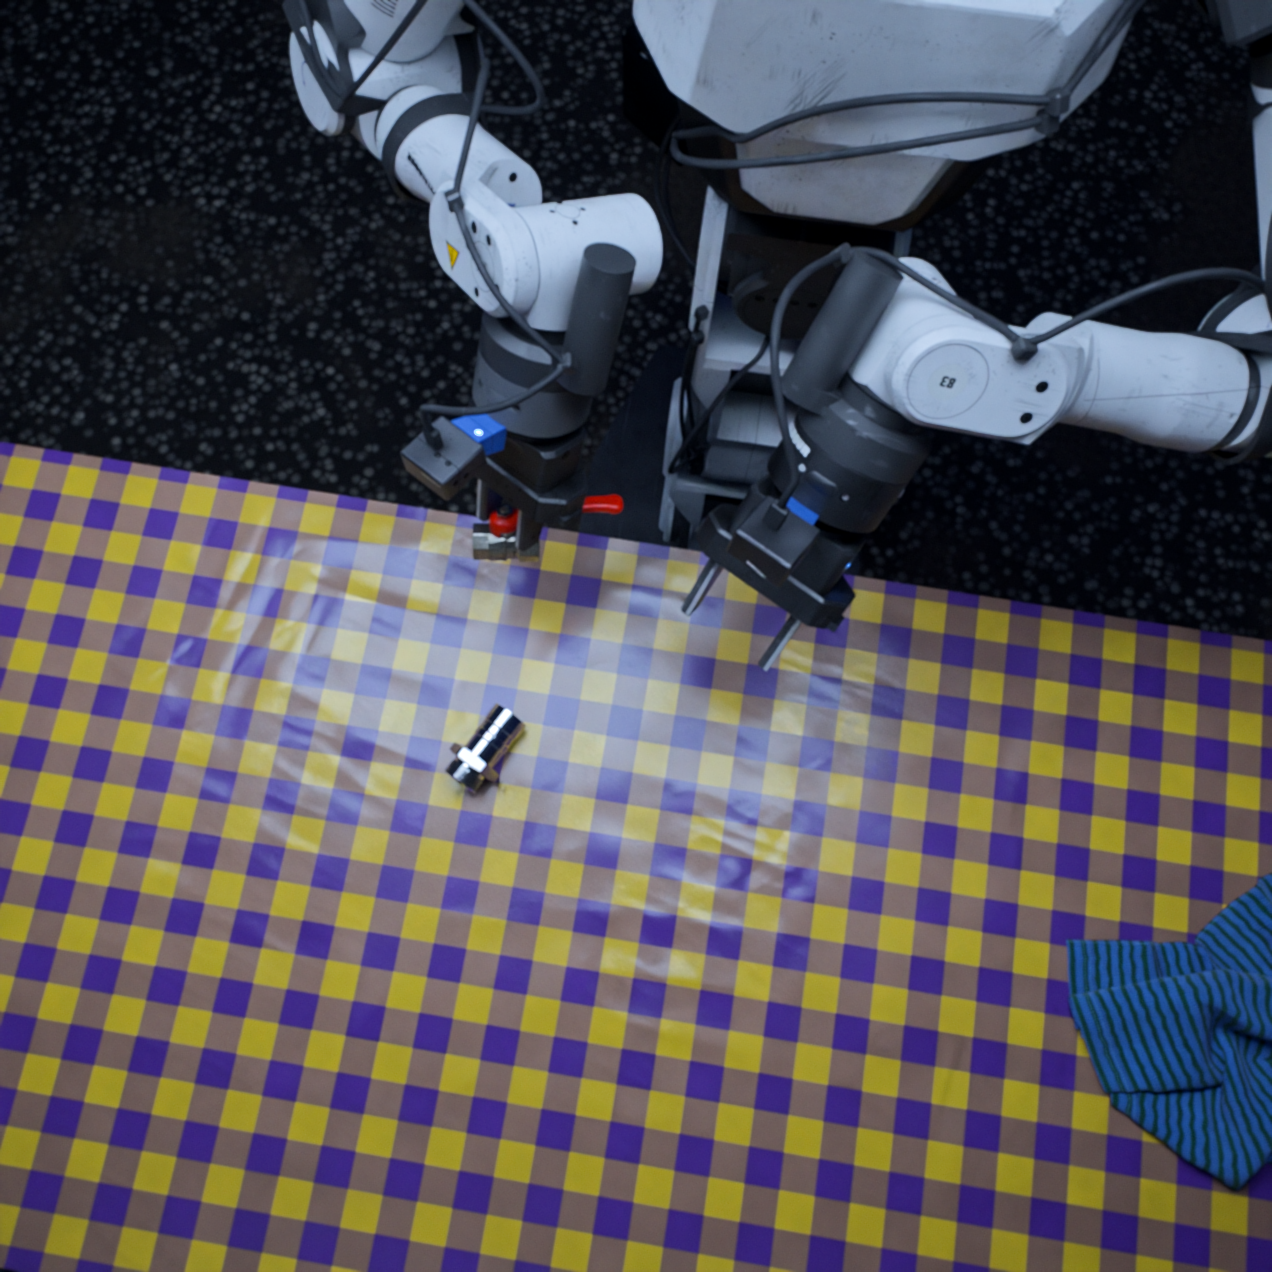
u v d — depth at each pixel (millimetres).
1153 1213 919
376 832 997
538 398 746
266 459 1951
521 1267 911
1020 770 1008
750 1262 911
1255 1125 903
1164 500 1925
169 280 2037
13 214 2072
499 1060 950
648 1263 911
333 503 1074
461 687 1029
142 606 1049
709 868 988
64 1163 932
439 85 815
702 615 1045
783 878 986
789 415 1177
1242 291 733
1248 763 1009
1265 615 1875
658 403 1790
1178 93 2126
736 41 587
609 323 682
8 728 1021
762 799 1003
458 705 1025
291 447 1956
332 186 2084
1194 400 675
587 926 977
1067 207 2067
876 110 622
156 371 1993
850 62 589
